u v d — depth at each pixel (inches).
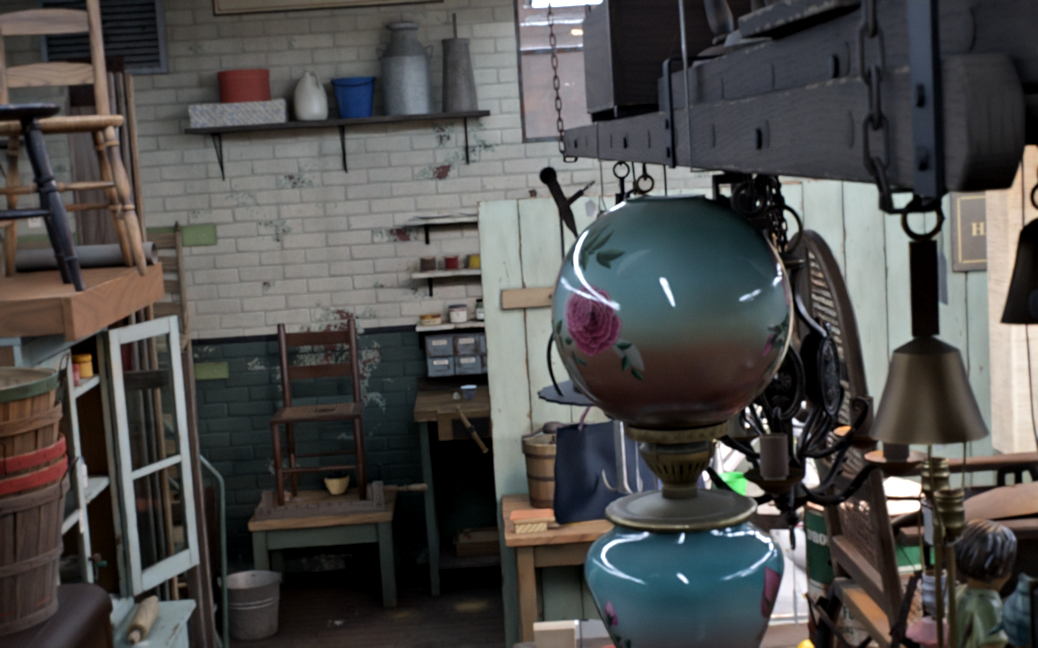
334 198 300.37
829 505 84.33
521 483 227.19
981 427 45.28
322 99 290.35
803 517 132.83
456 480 305.92
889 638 101.83
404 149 299.67
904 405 45.20
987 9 32.56
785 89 47.34
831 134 41.57
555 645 131.93
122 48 295.29
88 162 188.70
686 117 68.64
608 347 59.23
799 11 46.90
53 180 147.20
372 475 307.15
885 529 98.16
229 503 306.93
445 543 303.14
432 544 285.98
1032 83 30.38
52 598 136.19
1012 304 62.22
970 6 33.63
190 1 294.98
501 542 228.16
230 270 301.34
